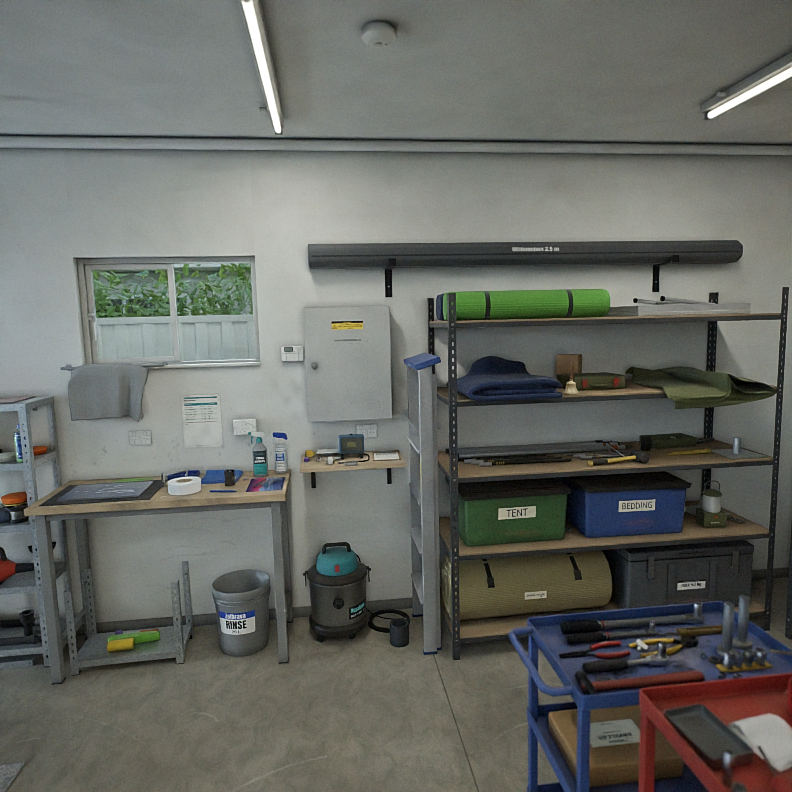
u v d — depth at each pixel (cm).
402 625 323.4
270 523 341.8
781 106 283.9
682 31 206.0
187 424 329.1
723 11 193.0
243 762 235.5
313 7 184.4
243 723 258.5
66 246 310.9
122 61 218.7
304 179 321.4
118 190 310.7
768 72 235.1
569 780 163.2
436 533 304.3
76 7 181.1
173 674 296.1
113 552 332.8
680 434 359.4
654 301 335.8
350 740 246.4
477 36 206.0
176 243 317.3
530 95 262.0
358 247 314.7
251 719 261.0
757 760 115.6
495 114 285.4
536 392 286.9
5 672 301.3
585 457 320.3
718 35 209.6
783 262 361.3
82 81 235.6
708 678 158.3
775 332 366.2
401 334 338.0
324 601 315.8
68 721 262.6
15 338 313.2
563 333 349.7
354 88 249.3
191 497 287.6
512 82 247.0
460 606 308.0
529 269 342.6
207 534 338.1
